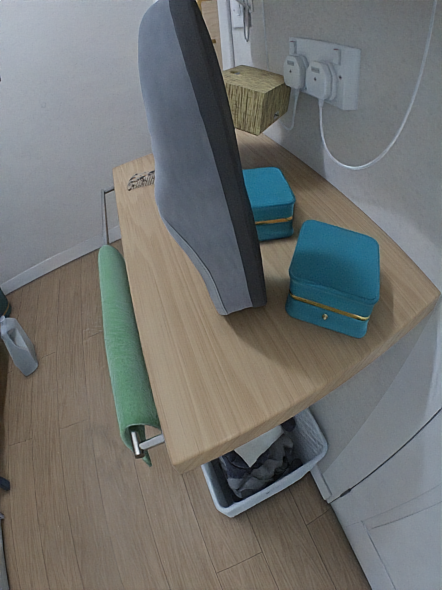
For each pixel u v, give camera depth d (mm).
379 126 326
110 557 811
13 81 1101
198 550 839
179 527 899
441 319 311
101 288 402
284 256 368
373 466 556
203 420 246
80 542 839
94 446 1119
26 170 1457
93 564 785
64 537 843
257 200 365
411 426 408
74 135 1496
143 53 135
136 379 305
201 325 313
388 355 448
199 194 188
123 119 1583
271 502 933
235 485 805
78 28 1117
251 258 241
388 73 270
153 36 128
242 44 585
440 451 338
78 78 1301
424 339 352
